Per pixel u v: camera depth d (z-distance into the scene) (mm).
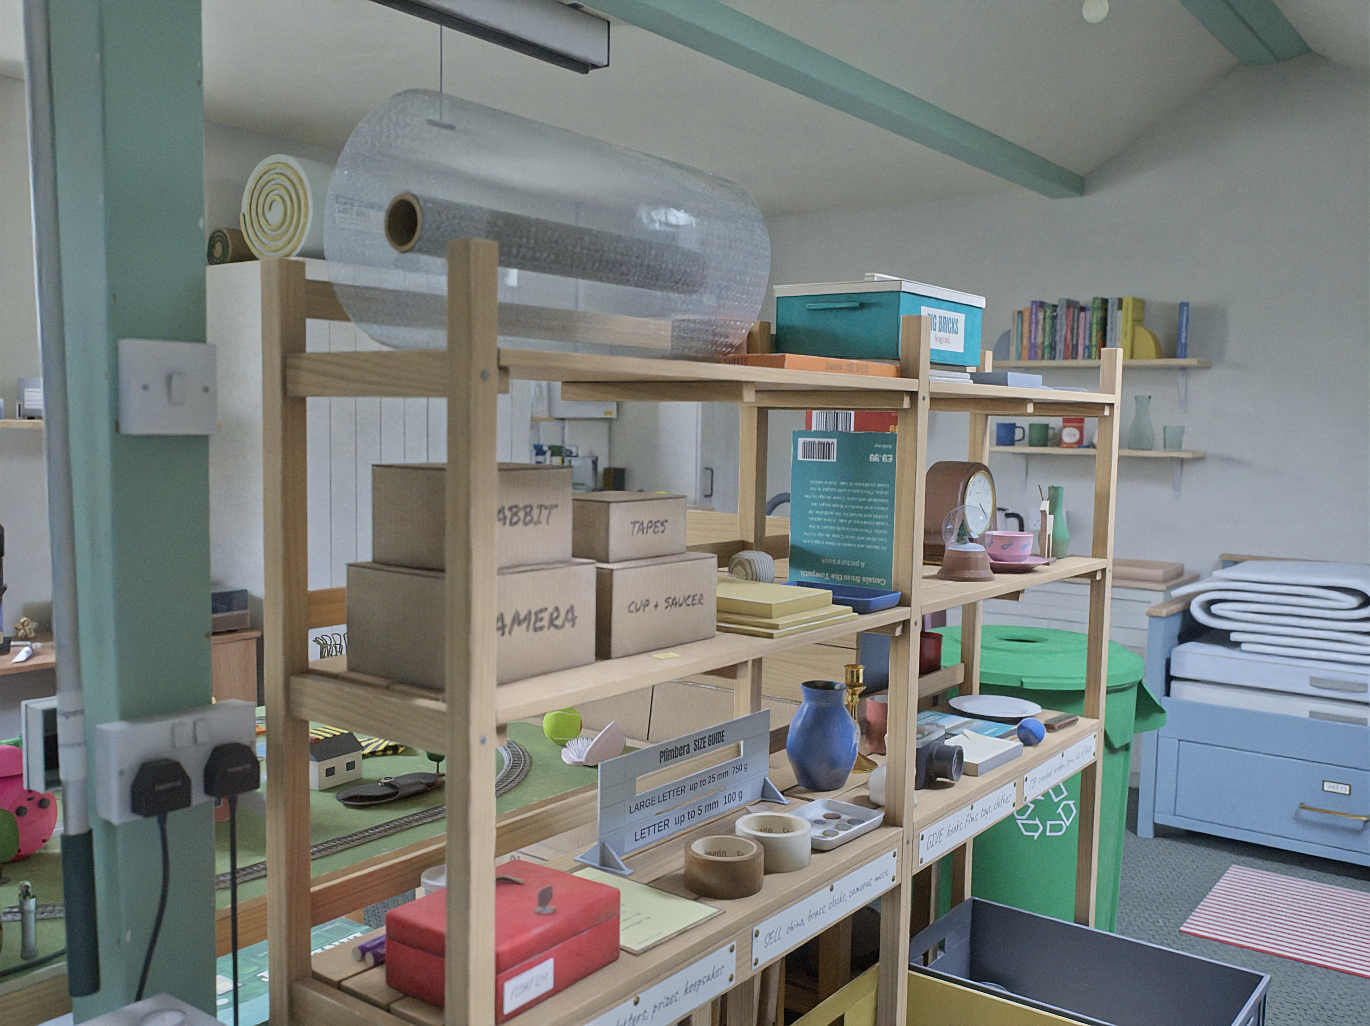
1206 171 4524
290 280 1220
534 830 1588
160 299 1158
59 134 1151
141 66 1128
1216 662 3783
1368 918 3266
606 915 1312
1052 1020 2113
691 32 2836
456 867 1107
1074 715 2410
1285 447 4421
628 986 1293
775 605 1536
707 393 1436
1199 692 3818
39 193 1093
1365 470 4275
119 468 1137
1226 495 4550
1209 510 4588
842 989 2198
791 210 5505
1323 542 4366
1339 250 4282
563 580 1273
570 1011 1221
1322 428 4347
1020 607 4569
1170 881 3516
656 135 4083
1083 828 2499
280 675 1247
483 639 1091
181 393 1152
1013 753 2159
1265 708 3707
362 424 3776
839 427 1968
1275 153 4384
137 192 1133
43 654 3316
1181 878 3541
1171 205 4604
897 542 1768
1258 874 3572
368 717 1177
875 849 1723
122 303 1129
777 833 1685
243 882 1483
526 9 2681
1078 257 4822
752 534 1916
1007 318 5008
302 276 1231
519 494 1235
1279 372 4419
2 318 3528
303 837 1278
